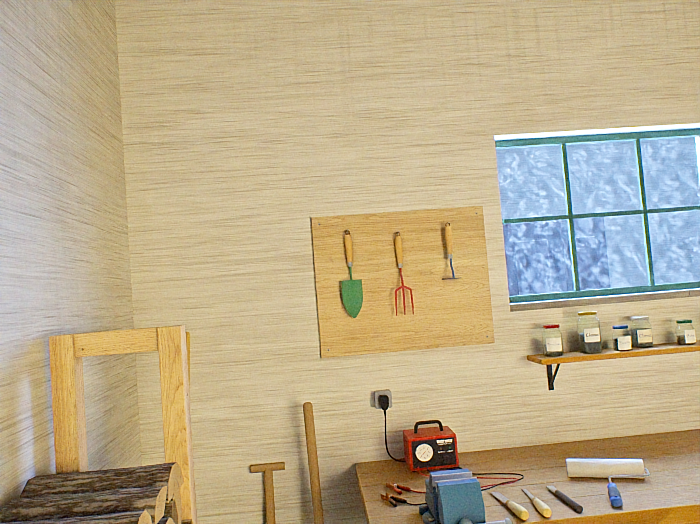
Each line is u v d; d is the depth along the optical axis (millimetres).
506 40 2491
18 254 1449
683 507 1678
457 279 2402
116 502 1184
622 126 2505
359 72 2441
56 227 1679
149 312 2330
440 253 2403
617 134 2596
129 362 2238
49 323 1590
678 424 2449
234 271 2361
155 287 2337
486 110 2468
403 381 2383
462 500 1536
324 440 2349
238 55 2411
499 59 2484
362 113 2432
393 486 1990
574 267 2551
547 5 2512
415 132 2443
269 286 2368
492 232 2441
